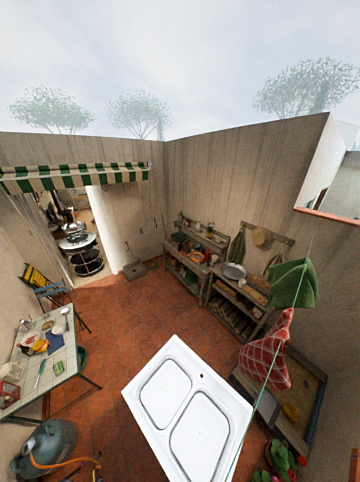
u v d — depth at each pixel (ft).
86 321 7.100
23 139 4.902
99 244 14.265
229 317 6.685
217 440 2.632
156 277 10.285
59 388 4.678
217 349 6.099
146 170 7.687
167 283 9.785
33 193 10.571
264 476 2.818
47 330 4.437
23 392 3.045
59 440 2.997
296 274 2.859
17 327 4.500
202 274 6.776
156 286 9.520
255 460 3.396
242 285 5.443
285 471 2.837
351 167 7.516
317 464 2.770
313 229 3.911
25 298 5.546
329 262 3.793
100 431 3.851
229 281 5.869
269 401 4.050
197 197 7.747
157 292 9.067
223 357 5.803
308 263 2.897
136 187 8.651
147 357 5.789
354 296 3.495
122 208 8.681
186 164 7.613
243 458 3.437
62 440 3.055
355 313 3.558
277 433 3.643
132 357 5.763
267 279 5.692
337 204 8.540
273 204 4.663
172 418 2.923
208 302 7.808
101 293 8.811
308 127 3.298
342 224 3.342
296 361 5.241
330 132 3.567
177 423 2.853
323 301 4.169
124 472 3.224
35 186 5.176
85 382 4.900
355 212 7.938
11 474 2.525
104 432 3.839
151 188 9.300
